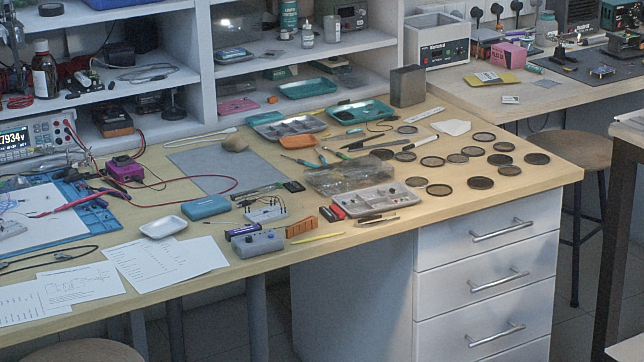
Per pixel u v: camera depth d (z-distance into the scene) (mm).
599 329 2568
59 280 1919
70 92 2448
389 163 2398
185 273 1931
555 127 3770
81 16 2349
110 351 2175
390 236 2307
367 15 2863
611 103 3519
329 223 2115
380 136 2557
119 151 2510
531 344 2521
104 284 1901
